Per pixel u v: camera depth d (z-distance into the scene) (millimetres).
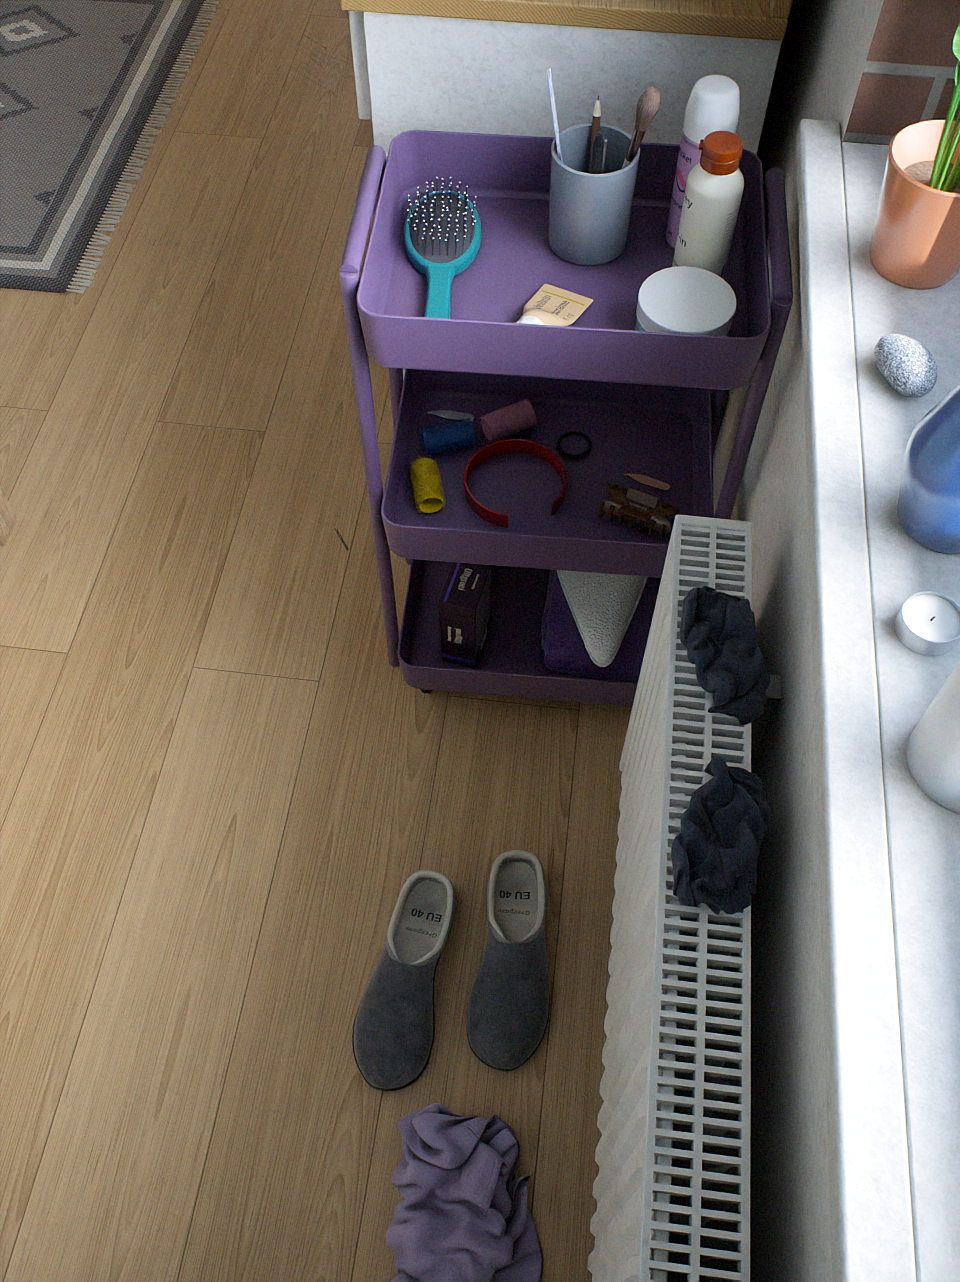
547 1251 1301
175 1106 1385
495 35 1164
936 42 903
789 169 1259
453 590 1510
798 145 994
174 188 2333
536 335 1037
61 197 2309
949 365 836
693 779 898
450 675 1557
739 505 1364
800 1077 780
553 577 1661
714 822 861
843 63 1015
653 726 1060
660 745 956
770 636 1069
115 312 2136
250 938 1496
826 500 768
